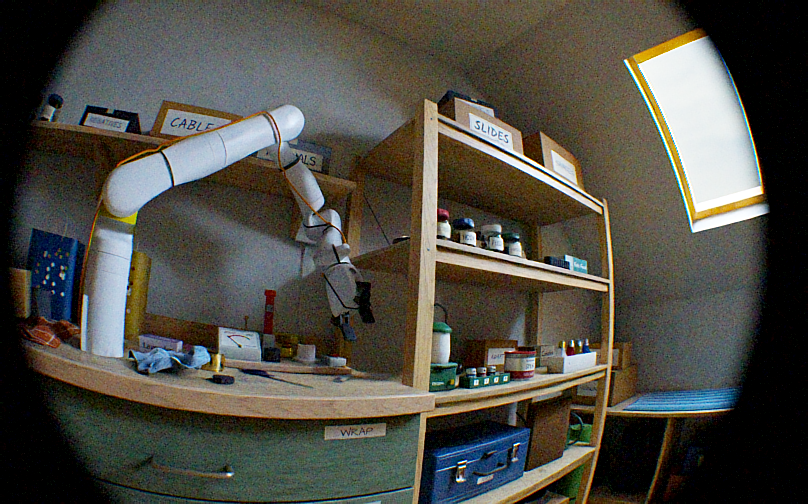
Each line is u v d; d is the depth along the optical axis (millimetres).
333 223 935
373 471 513
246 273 1014
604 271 1297
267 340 769
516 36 1386
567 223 1897
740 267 1087
